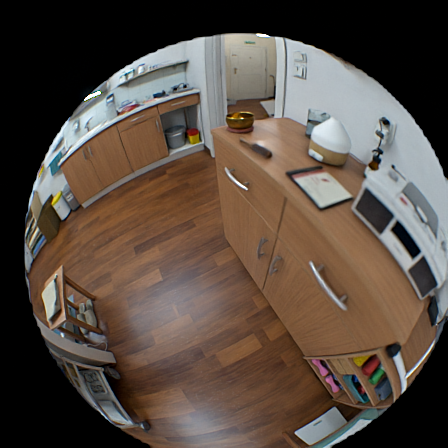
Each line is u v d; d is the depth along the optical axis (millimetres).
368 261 317
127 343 933
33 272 1118
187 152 1980
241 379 855
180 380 839
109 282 1157
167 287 1152
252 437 612
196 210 1499
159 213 1498
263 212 600
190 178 1739
